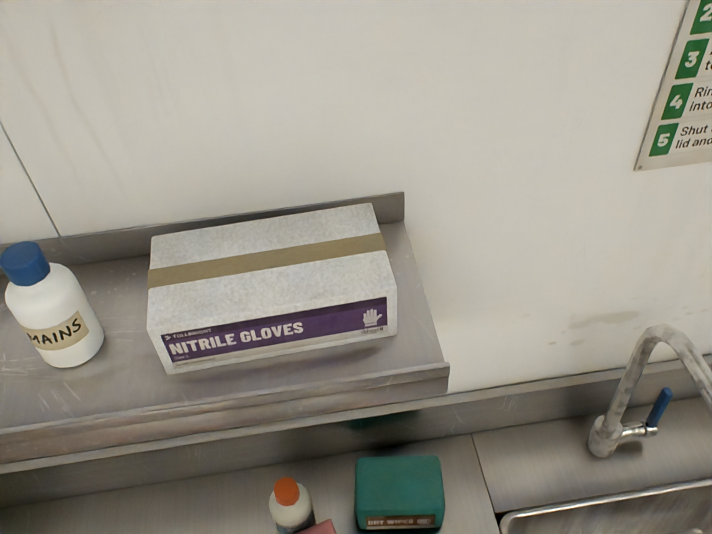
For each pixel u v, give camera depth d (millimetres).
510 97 644
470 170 704
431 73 612
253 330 579
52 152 612
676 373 1040
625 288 895
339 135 647
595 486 1009
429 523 951
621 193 763
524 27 593
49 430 559
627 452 1045
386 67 601
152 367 612
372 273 585
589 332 959
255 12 546
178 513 1009
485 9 575
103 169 634
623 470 1025
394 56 594
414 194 716
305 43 572
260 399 572
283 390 570
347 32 571
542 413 1068
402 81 614
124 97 583
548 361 999
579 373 1037
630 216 793
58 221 671
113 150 621
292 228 631
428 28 579
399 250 704
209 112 607
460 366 973
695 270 890
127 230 686
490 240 787
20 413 583
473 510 992
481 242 787
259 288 579
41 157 614
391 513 927
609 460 1037
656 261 863
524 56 614
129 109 593
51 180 634
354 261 597
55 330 572
